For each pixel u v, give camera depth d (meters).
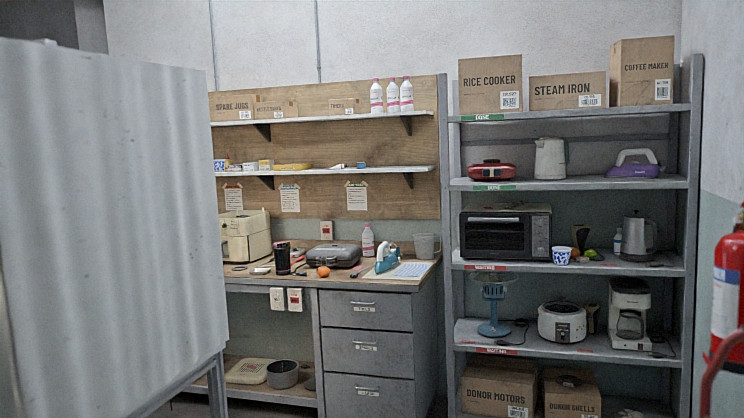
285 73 3.231
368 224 3.125
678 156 2.647
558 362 2.993
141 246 1.655
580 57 2.737
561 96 2.513
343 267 2.906
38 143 1.316
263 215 3.192
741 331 1.276
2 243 1.232
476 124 2.940
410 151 3.053
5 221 1.239
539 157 2.621
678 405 2.652
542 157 2.606
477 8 2.851
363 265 2.931
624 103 2.411
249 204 3.414
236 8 3.266
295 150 3.265
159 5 3.422
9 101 1.256
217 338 2.057
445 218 2.618
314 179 3.255
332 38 3.113
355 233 3.245
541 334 2.708
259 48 3.258
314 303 2.719
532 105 2.563
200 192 1.957
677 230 2.669
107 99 1.533
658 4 2.600
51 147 1.362
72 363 1.407
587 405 2.616
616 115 2.726
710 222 2.138
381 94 2.909
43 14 5.553
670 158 2.638
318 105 3.179
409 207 3.102
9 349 1.270
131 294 1.624
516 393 2.692
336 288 2.648
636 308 2.499
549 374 2.852
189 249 1.910
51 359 1.361
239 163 3.393
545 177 2.602
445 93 2.531
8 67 1.252
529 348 2.613
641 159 2.721
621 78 2.398
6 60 1.247
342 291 2.654
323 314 2.704
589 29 2.706
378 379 2.664
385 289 2.569
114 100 1.556
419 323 2.718
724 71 1.969
